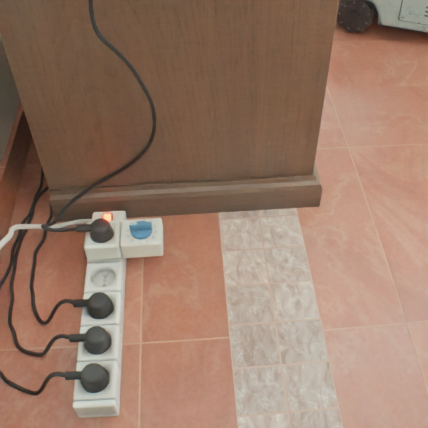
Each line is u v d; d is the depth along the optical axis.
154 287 0.857
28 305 0.833
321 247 0.910
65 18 0.688
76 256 0.898
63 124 0.814
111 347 0.743
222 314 0.824
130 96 0.787
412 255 0.897
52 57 0.728
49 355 0.776
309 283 0.861
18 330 0.803
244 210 0.964
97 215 0.907
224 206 0.953
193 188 0.925
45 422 0.709
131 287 0.857
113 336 0.755
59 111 0.796
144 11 0.691
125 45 0.725
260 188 0.930
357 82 1.232
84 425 0.707
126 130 0.833
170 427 0.706
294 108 0.826
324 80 0.792
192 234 0.930
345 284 0.859
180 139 0.854
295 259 0.893
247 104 0.814
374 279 0.865
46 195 0.993
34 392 0.724
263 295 0.847
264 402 0.730
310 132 0.864
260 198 0.944
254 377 0.755
